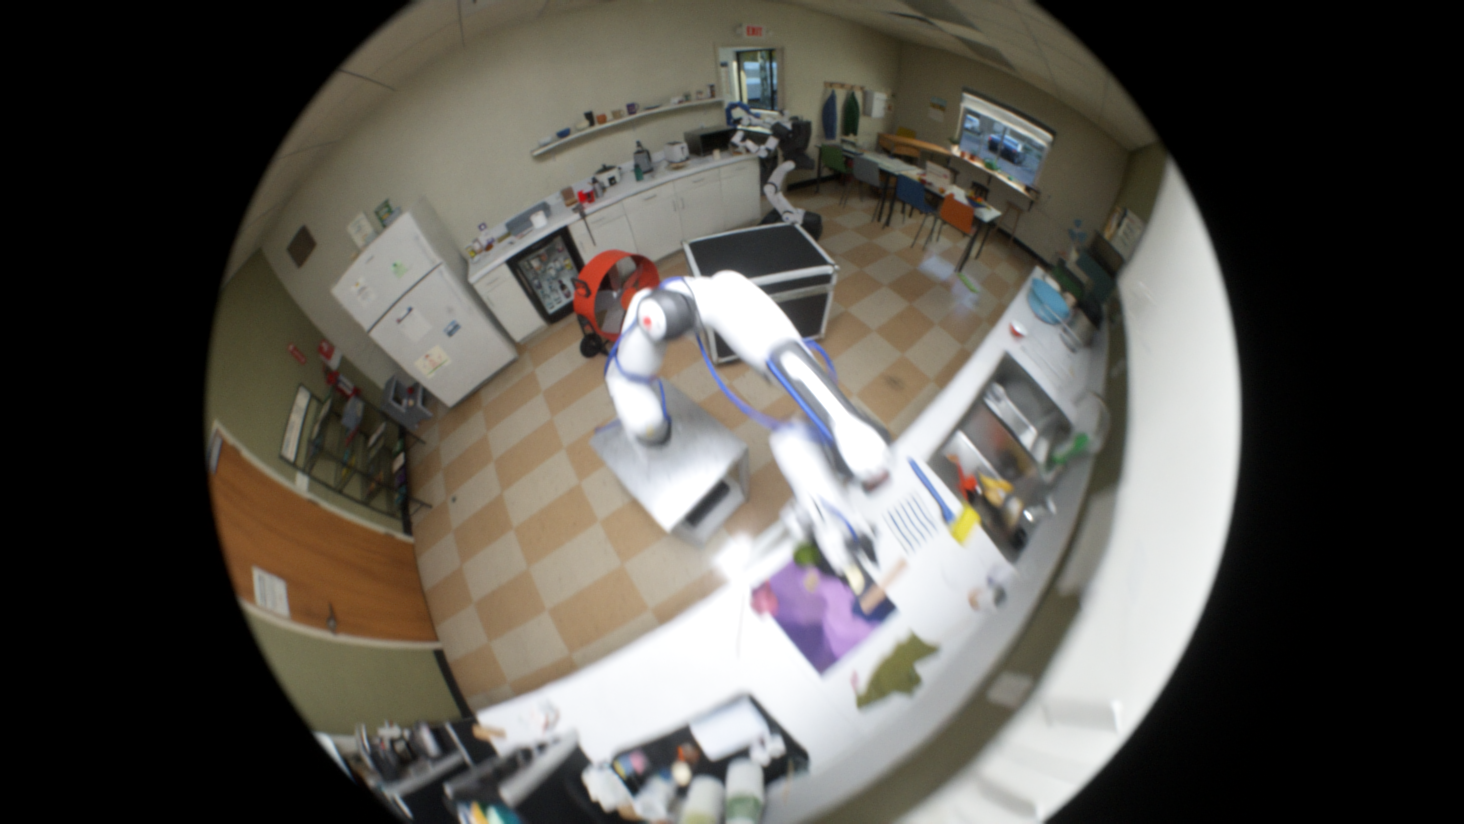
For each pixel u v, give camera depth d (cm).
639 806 31.7
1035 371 97.9
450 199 157.2
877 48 202.0
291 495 56.5
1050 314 104.1
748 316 48.7
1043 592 45.1
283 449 56.7
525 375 241.4
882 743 42.7
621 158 229.6
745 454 113.1
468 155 140.2
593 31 107.0
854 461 41.9
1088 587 23.5
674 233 270.4
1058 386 90.2
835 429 42.2
